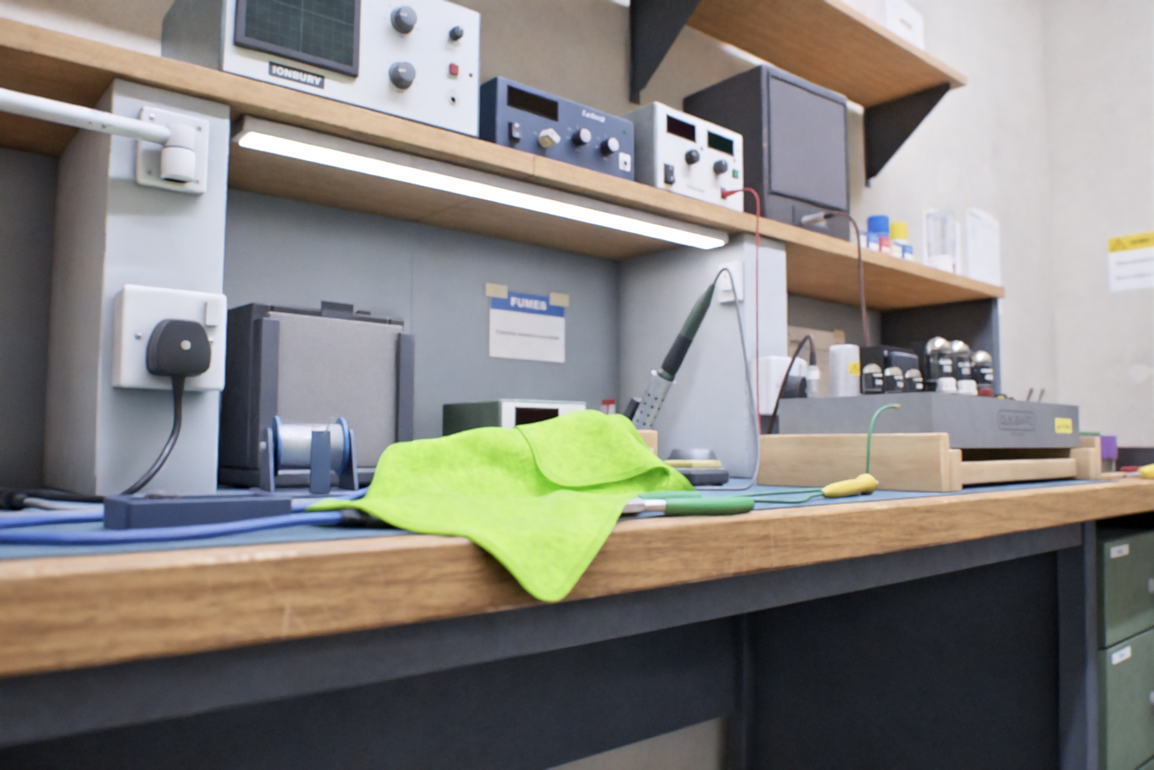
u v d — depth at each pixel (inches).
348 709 44.22
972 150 99.73
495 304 53.01
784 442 41.06
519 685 51.23
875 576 32.57
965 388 41.40
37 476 36.92
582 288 57.78
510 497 25.73
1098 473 47.58
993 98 104.39
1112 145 108.62
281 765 41.80
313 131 34.96
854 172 82.78
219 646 15.05
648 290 57.61
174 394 28.37
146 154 29.75
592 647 55.02
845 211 61.54
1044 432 44.61
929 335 77.90
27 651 13.12
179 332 28.00
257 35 33.18
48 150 37.10
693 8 58.39
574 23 60.34
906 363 45.49
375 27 36.74
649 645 58.27
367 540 17.88
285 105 33.21
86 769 36.29
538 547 19.31
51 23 39.18
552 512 21.51
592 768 58.11
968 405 38.80
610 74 62.35
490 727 49.76
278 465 29.04
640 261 58.32
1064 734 46.29
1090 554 46.41
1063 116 113.42
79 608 13.63
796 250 56.49
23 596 13.13
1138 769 49.46
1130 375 106.05
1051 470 44.80
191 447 30.75
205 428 31.10
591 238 53.58
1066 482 45.18
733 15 65.07
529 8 57.78
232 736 40.37
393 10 37.19
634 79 62.58
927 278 65.46
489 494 25.54
